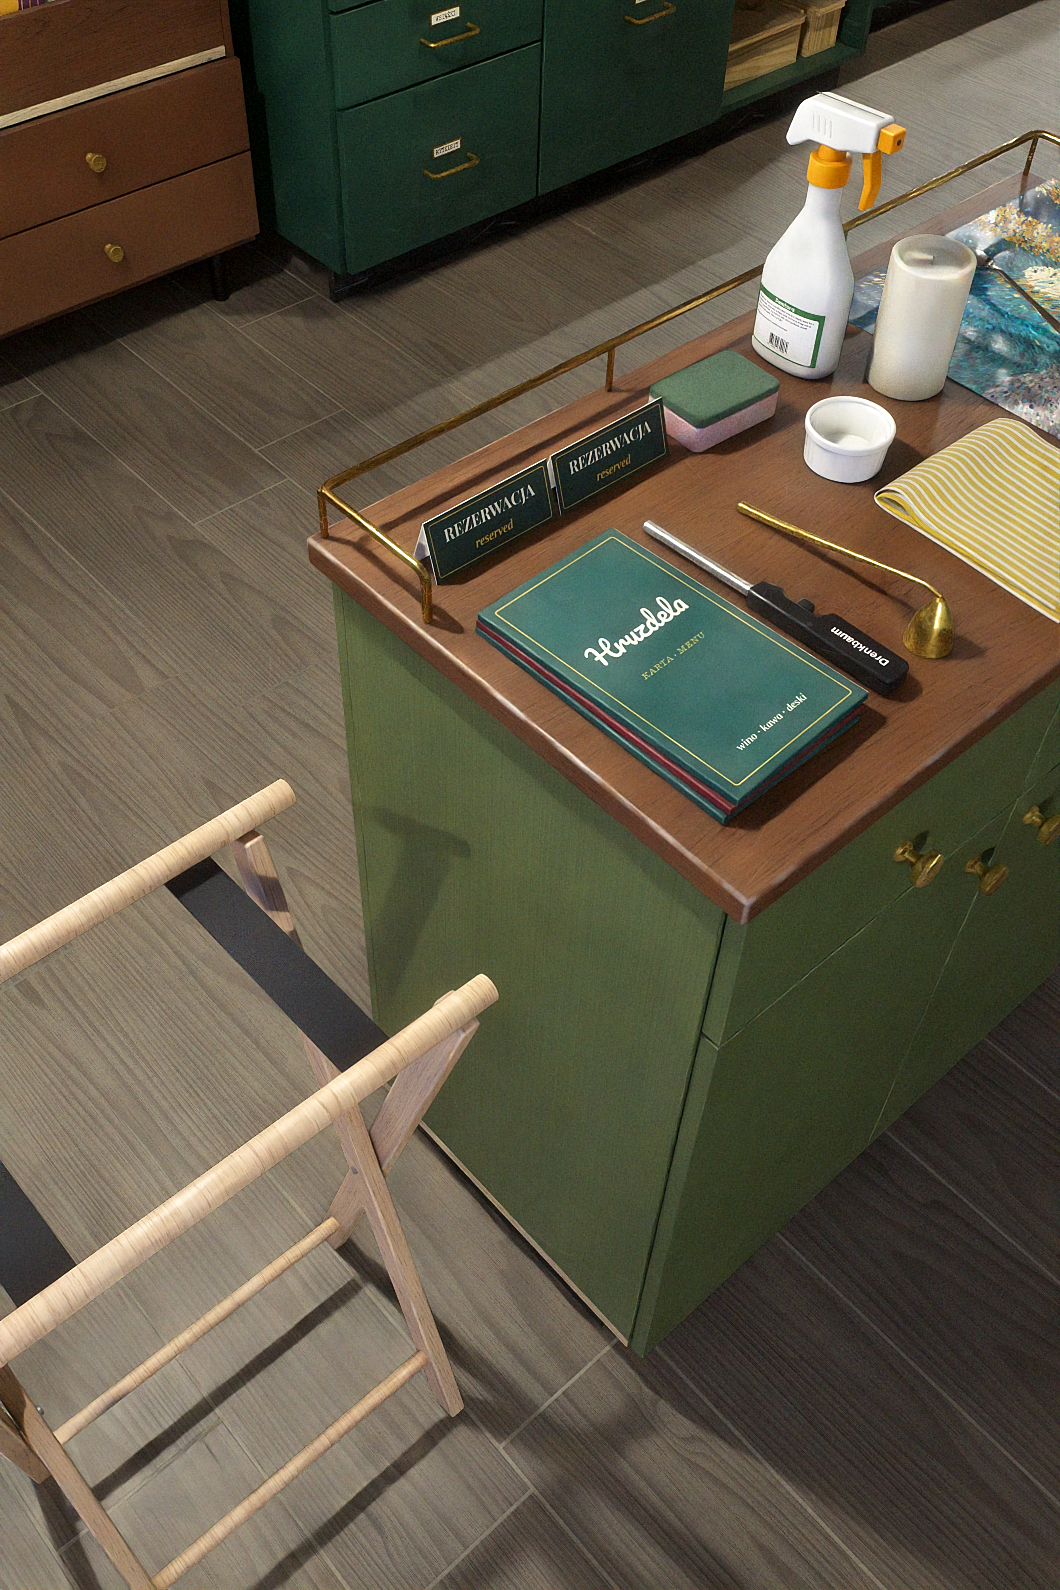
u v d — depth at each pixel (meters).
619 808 0.971
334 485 1.094
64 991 1.909
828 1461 1.560
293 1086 1.829
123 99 2.499
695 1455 1.560
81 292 2.662
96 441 2.661
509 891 1.197
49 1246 0.899
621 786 0.971
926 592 1.104
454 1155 1.669
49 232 2.551
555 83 2.934
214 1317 1.532
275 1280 1.669
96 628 2.347
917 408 1.256
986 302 1.367
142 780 2.144
